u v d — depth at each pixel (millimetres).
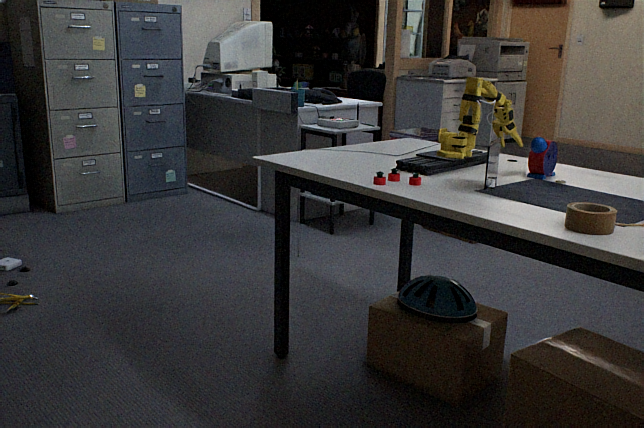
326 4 10180
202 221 4011
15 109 3907
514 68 7135
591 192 1767
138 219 4018
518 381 1775
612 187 1840
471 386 2091
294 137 3926
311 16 10492
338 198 1951
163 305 2761
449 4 7137
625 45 6821
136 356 2322
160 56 4322
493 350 2166
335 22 10091
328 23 10215
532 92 7738
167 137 4488
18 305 2654
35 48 3887
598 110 7152
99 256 3341
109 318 2623
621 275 1322
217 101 4549
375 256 3451
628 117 6917
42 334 2470
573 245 1330
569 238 1349
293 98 3776
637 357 1776
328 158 2166
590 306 2868
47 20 3802
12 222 3888
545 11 7449
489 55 6977
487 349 2126
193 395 2081
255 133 4260
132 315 2656
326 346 2434
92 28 3985
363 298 2891
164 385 2136
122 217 4052
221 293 2905
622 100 6936
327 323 2629
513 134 2134
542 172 1917
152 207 4302
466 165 2068
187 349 2383
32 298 2781
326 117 4024
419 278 2211
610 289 3073
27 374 2182
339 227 3960
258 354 2359
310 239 3711
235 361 2304
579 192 1764
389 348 2197
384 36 9610
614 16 6859
